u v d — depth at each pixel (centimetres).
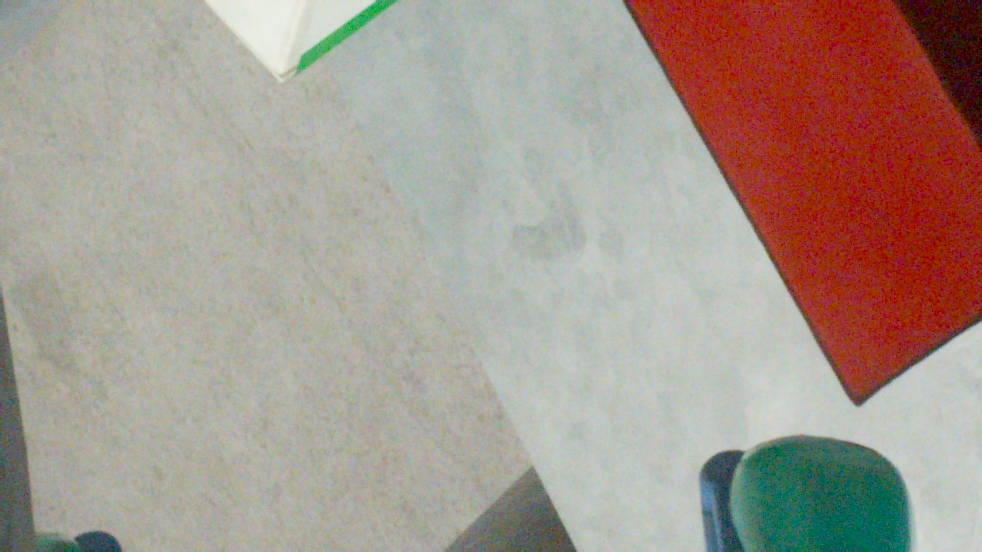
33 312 233.4
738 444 54.7
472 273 58.3
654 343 55.3
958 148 42.2
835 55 43.1
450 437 202.4
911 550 16.5
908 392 51.3
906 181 43.0
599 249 55.5
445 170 57.7
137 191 217.7
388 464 208.4
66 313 230.1
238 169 208.3
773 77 44.1
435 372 201.1
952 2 42.8
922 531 52.3
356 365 206.9
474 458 201.4
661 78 52.7
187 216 214.5
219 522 225.7
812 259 44.8
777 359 53.2
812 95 43.7
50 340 233.1
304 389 212.1
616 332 56.0
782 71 43.9
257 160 206.4
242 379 217.0
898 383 51.4
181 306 219.0
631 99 53.5
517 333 58.0
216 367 218.7
